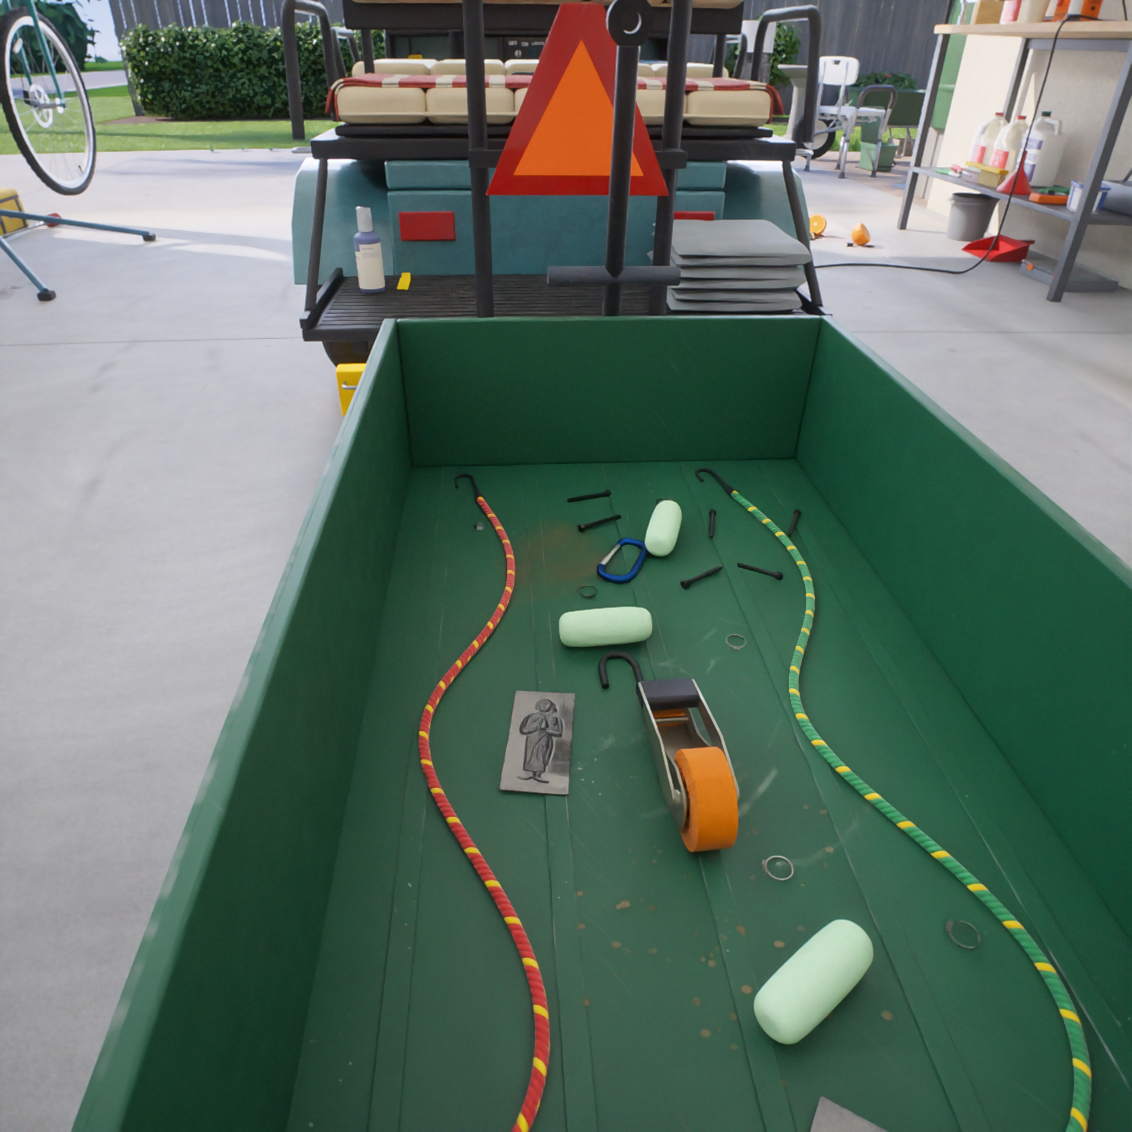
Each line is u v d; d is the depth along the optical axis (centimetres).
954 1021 42.3
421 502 89.8
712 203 168.5
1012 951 45.6
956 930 46.8
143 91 903.8
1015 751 57.0
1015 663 56.8
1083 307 280.1
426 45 293.5
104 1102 22.5
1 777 94.6
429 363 89.5
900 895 48.8
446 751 58.5
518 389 92.1
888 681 65.2
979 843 52.0
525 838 52.2
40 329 243.5
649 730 56.4
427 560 79.8
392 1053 40.5
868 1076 39.9
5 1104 64.8
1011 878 49.6
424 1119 38.1
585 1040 41.3
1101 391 209.2
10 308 263.3
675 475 96.1
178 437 176.8
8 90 279.5
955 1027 42.0
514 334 88.3
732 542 83.4
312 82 919.4
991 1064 40.4
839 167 589.6
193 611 123.1
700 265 145.9
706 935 46.5
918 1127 37.9
